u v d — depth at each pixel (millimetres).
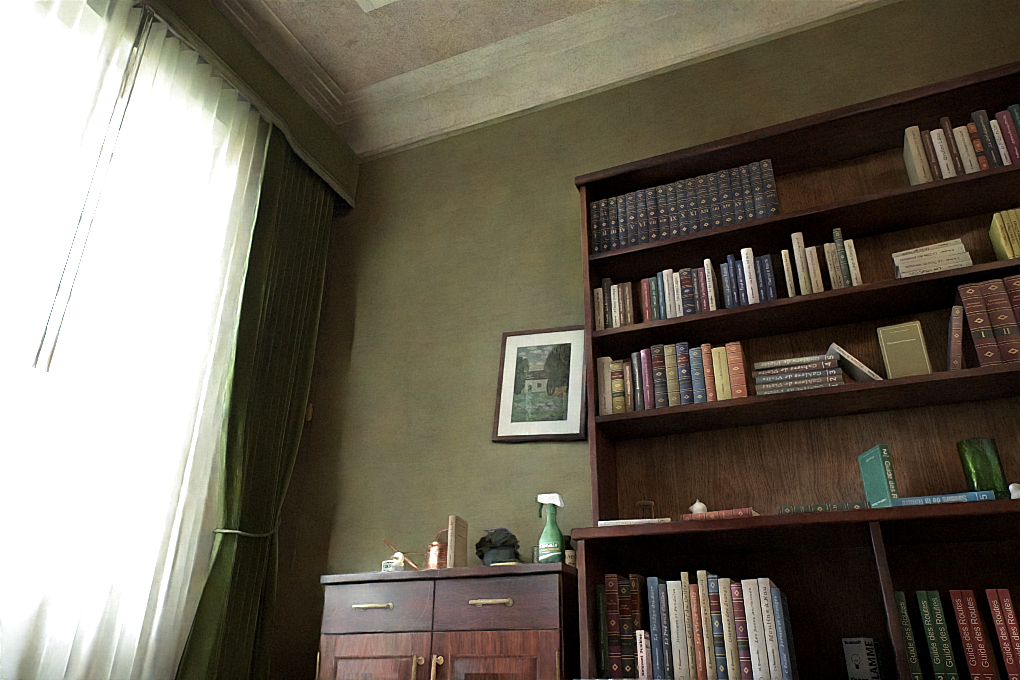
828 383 2117
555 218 3034
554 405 2669
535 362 2771
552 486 2568
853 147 2520
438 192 3367
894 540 1987
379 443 2940
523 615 2067
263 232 2963
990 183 2177
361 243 3437
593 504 2221
